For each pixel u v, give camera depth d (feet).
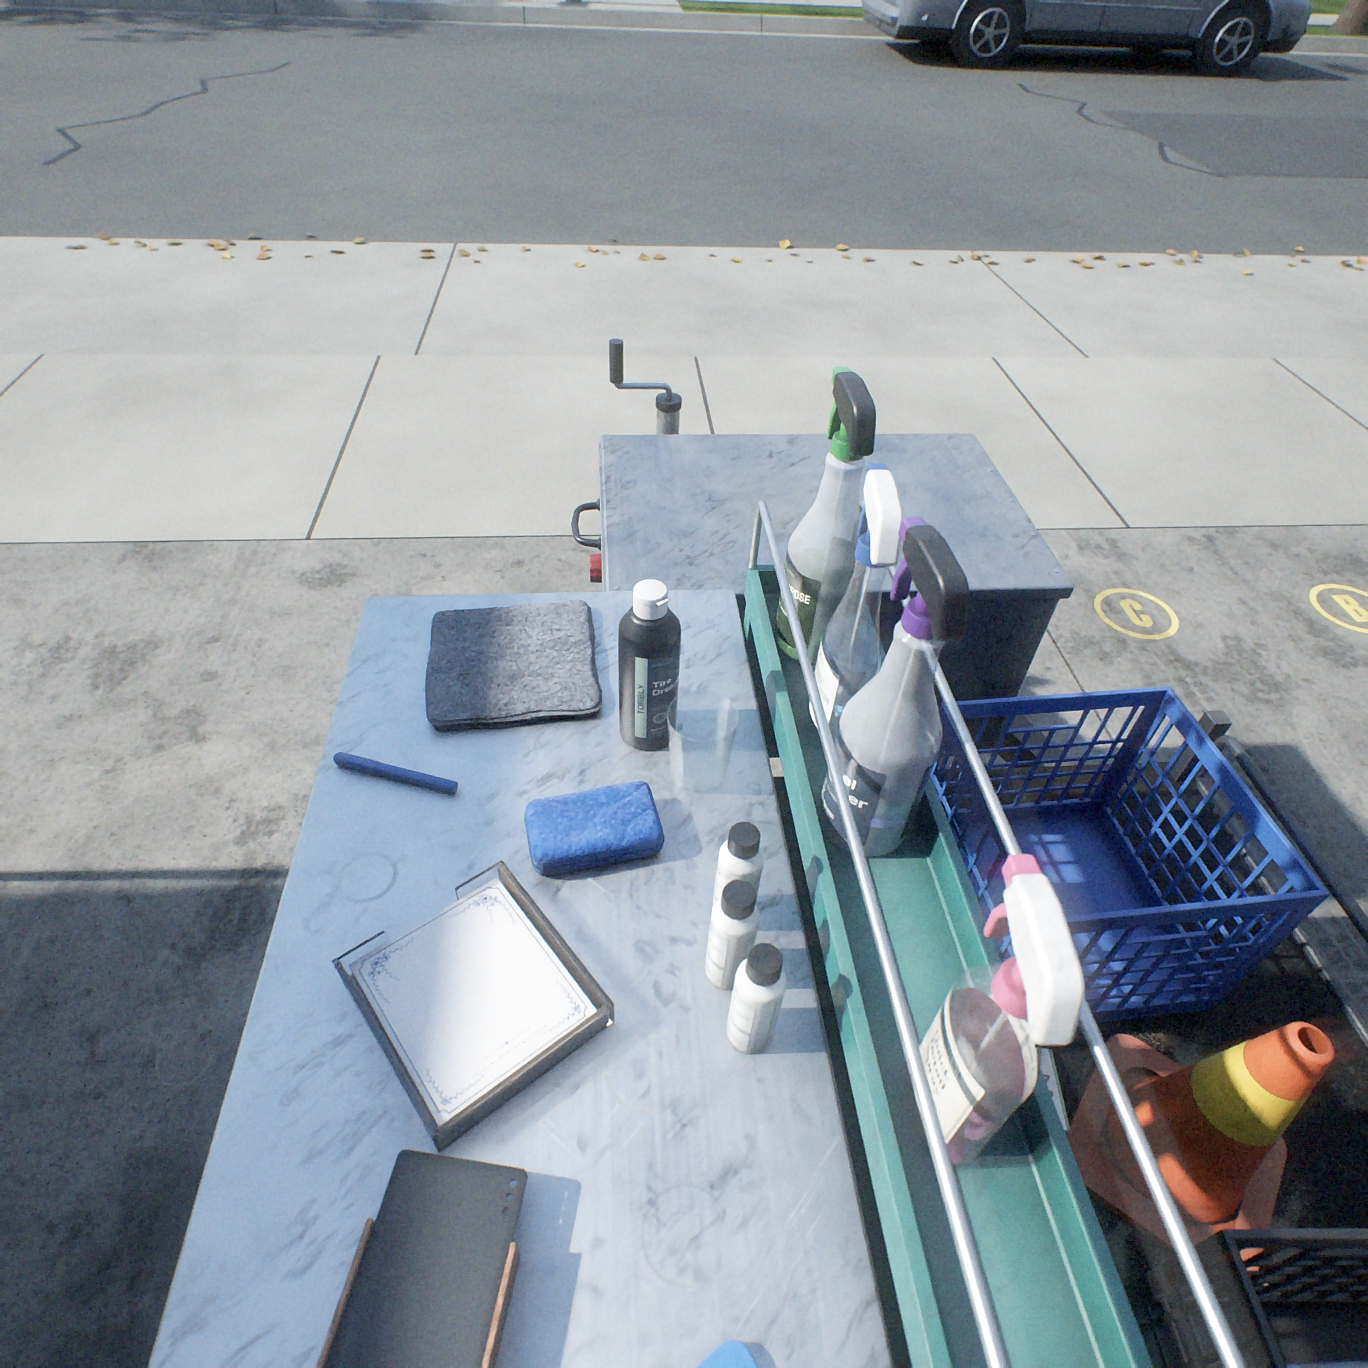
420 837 2.740
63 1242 4.406
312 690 7.298
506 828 2.778
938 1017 1.940
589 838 2.622
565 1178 2.057
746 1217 2.013
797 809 2.651
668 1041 2.303
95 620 7.827
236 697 7.205
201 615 7.933
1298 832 3.896
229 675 7.388
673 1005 2.375
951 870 2.450
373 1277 1.823
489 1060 2.167
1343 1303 2.902
